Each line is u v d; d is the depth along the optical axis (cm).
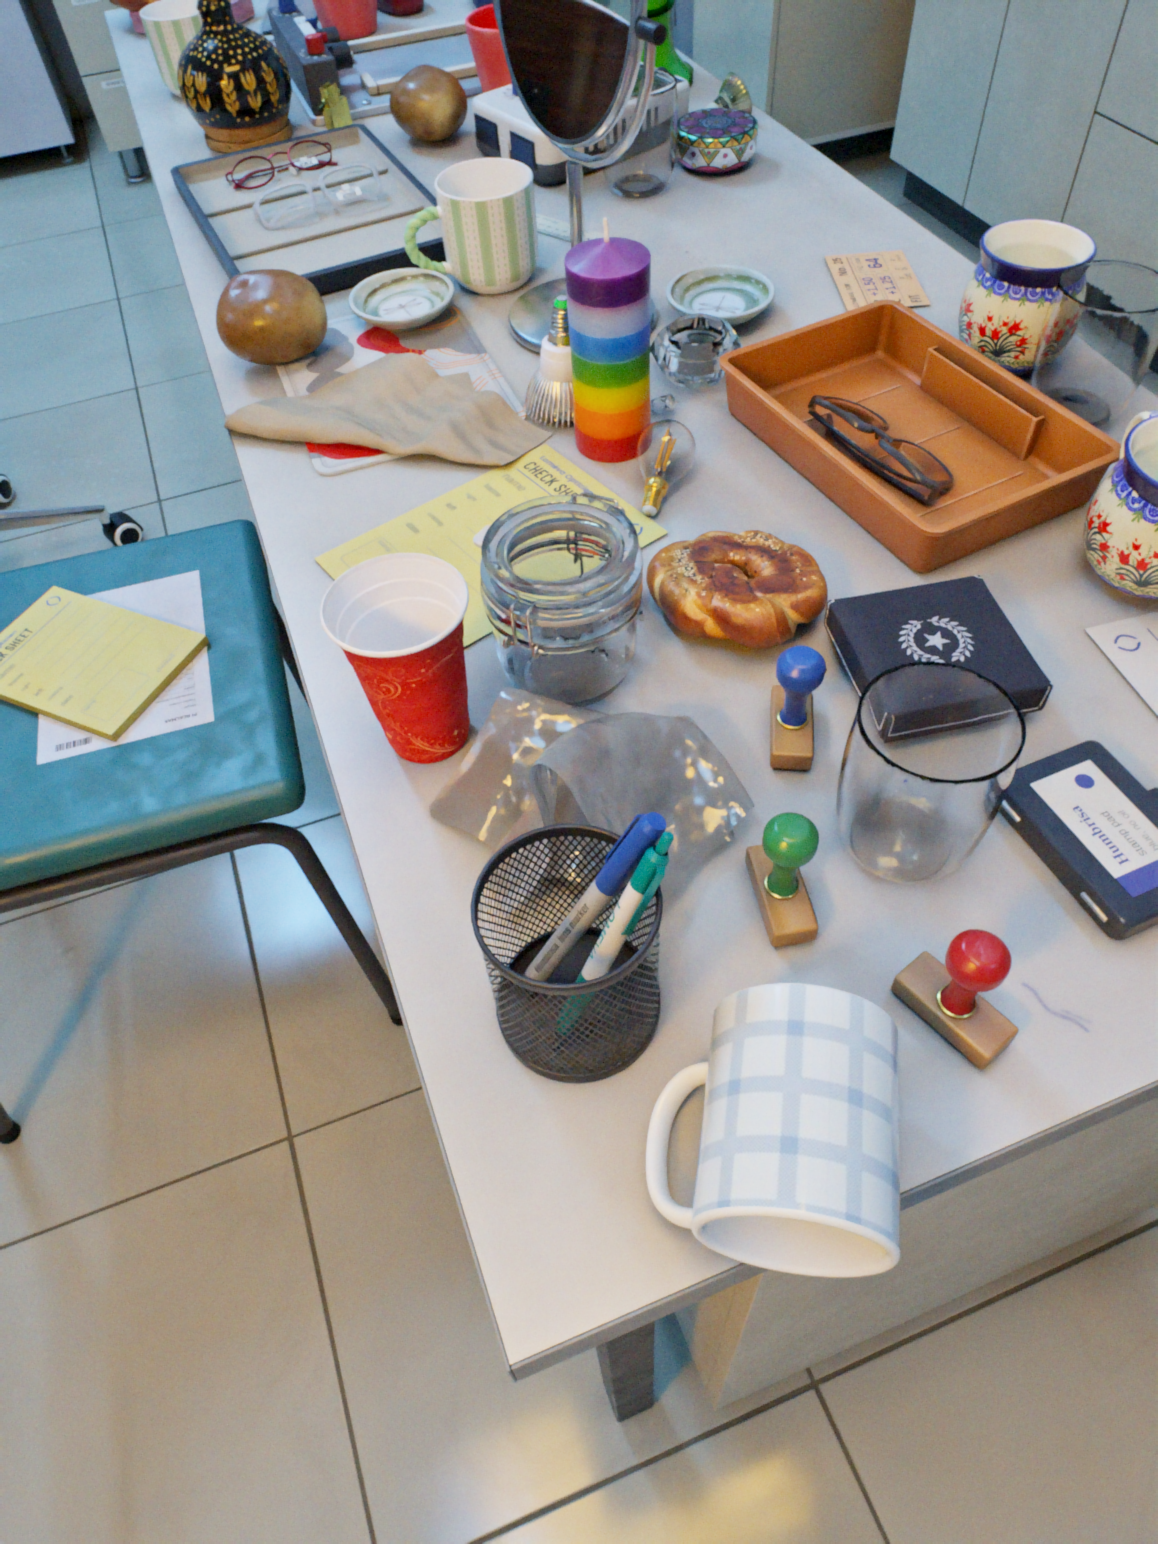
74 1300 114.5
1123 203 203.1
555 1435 104.2
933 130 246.6
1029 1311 108.8
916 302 92.4
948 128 241.7
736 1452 102.5
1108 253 210.2
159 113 132.3
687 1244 44.6
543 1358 42.5
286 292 86.0
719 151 108.8
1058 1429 102.3
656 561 67.5
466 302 97.3
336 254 103.6
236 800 95.0
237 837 99.0
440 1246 116.0
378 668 54.4
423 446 80.3
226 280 102.7
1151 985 50.9
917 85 247.0
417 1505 101.2
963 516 67.0
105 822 93.7
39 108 302.4
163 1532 100.9
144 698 101.6
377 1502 101.5
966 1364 106.1
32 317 257.6
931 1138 46.8
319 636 69.7
